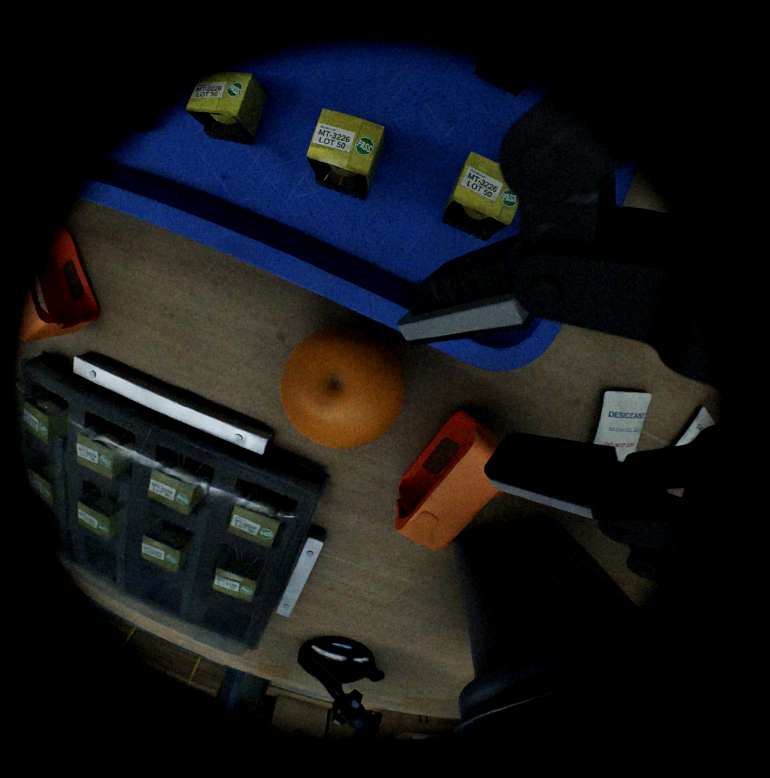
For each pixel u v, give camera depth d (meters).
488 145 0.167
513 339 0.174
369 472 0.231
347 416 0.148
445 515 0.172
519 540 0.217
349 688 0.313
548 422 0.215
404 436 0.222
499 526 0.241
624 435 0.203
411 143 0.169
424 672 0.299
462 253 0.185
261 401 0.219
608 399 0.202
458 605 0.267
